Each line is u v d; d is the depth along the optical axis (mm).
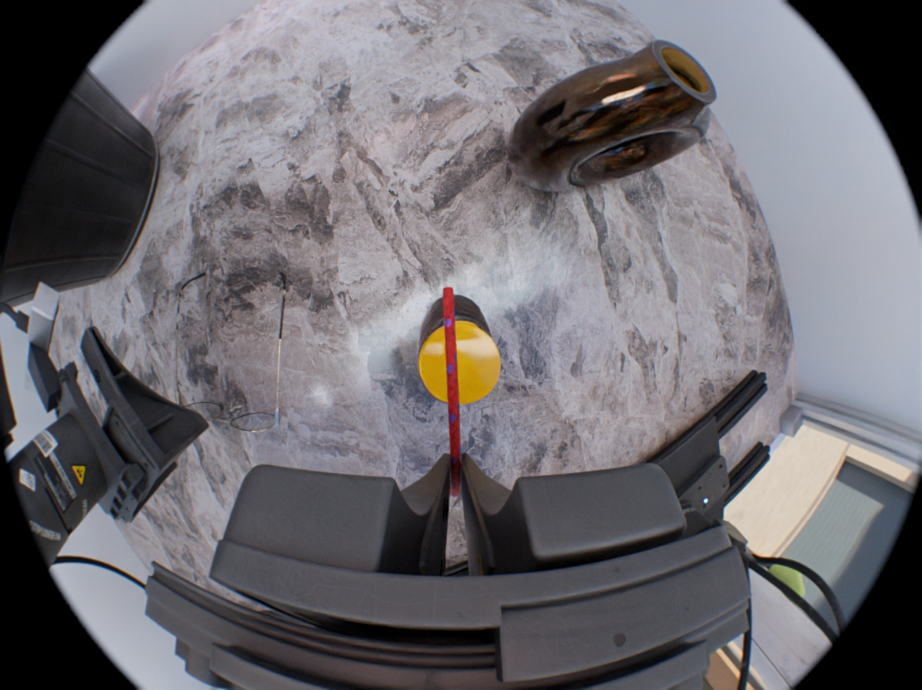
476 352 165
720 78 236
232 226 274
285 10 229
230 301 283
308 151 273
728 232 321
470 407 315
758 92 192
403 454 315
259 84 251
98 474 83
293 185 276
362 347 301
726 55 192
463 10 259
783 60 106
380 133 278
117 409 100
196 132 248
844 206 155
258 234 278
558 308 312
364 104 271
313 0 232
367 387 305
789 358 357
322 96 264
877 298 142
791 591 83
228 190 267
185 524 303
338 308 295
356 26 251
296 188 277
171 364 282
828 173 158
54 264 105
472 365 165
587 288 312
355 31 253
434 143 284
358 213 286
